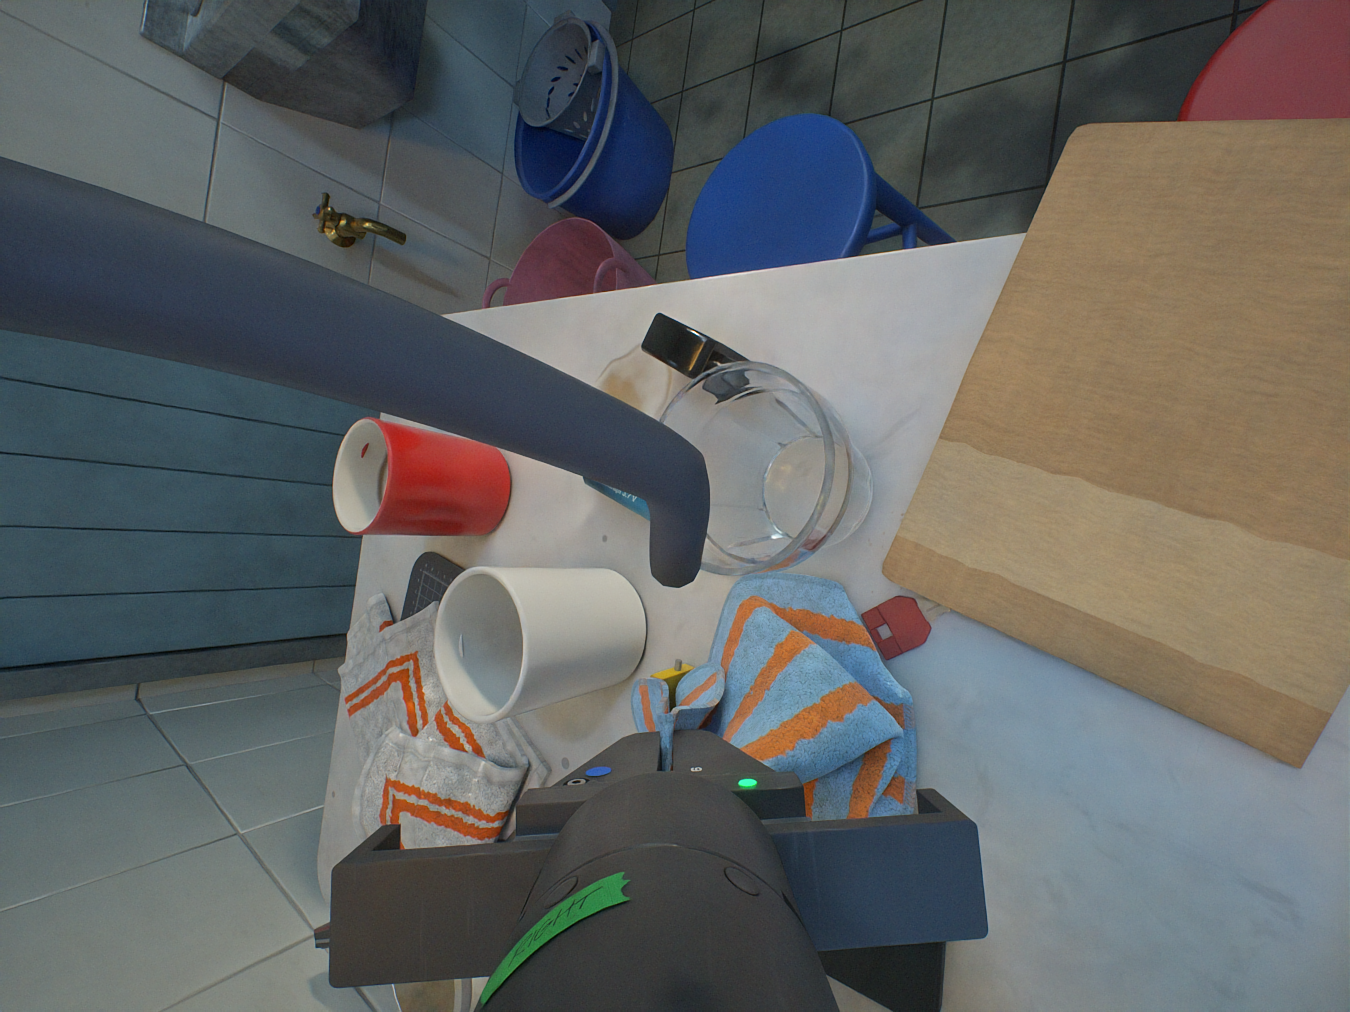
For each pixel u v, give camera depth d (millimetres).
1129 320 219
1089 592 219
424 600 486
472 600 323
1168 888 203
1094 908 214
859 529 278
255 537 995
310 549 1068
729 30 1289
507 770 383
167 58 848
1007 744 235
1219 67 446
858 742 235
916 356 269
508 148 1322
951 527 249
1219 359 203
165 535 897
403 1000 330
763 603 288
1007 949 229
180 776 717
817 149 645
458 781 403
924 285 269
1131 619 212
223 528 957
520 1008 65
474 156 1257
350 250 1078
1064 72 896
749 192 696
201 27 800
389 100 957
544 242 1254
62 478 800
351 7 729
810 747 228
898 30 1058
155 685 922
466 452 408
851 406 285
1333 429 184
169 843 598
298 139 991
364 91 923
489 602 333
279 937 503
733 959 69
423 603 486
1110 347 221
